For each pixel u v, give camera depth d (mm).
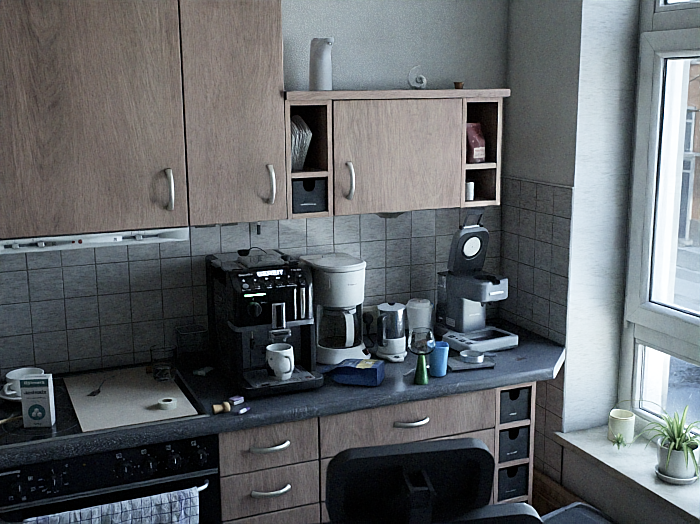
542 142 3055
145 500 2305
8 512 2225
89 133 2364
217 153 2511
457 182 2837
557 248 3015
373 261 3143
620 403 3143
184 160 2478
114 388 2627
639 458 2873
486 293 2923
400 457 1606
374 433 2606
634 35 2896
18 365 2726
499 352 2970
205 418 2403
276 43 2520
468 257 3037
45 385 2321
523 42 3110
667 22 2777
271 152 2573
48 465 2243
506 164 3276
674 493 2628
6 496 2215
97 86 2350
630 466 2814
